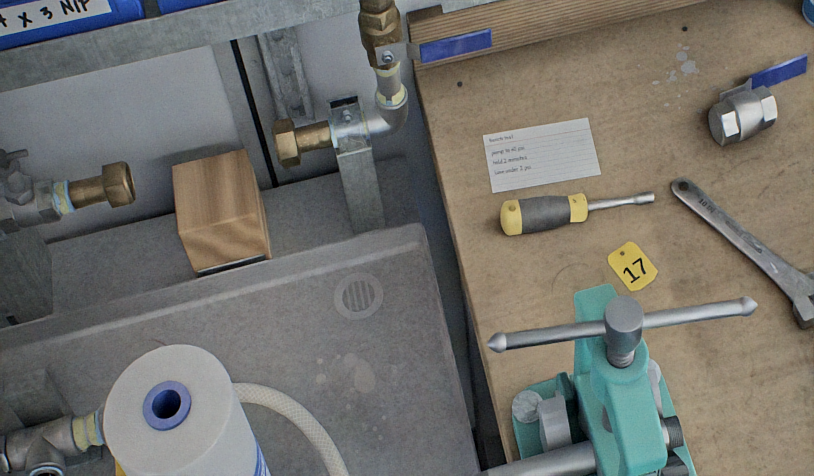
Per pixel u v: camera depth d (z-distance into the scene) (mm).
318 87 1339
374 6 1116
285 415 1171
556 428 1030
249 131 1357
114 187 1201
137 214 1415
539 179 1251
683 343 1143
